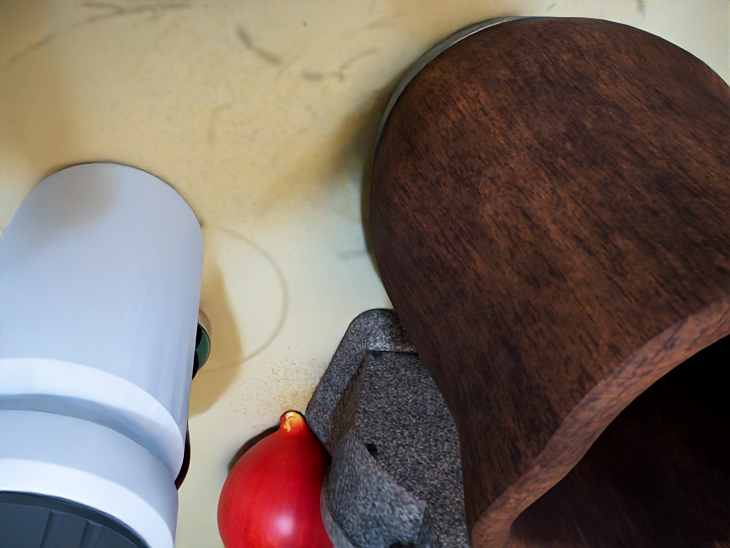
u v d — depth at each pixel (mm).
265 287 307
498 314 143
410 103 208
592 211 136
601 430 118
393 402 286
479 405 143
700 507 175
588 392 115
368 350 313
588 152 147
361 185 282
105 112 247
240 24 236
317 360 341
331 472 294
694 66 181
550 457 121
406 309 189
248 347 328
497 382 138
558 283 131
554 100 165
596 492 178
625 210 132
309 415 353
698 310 108
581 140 151
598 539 160
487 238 153
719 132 146
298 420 354
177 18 231
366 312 323
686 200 127
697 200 127
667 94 161
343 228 294
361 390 287
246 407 354
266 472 329
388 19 242
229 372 337
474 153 169
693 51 269
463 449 147
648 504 178
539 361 127
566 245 135
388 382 296
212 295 305
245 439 369
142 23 230
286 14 236
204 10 231
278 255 298
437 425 280
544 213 143
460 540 234
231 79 247
